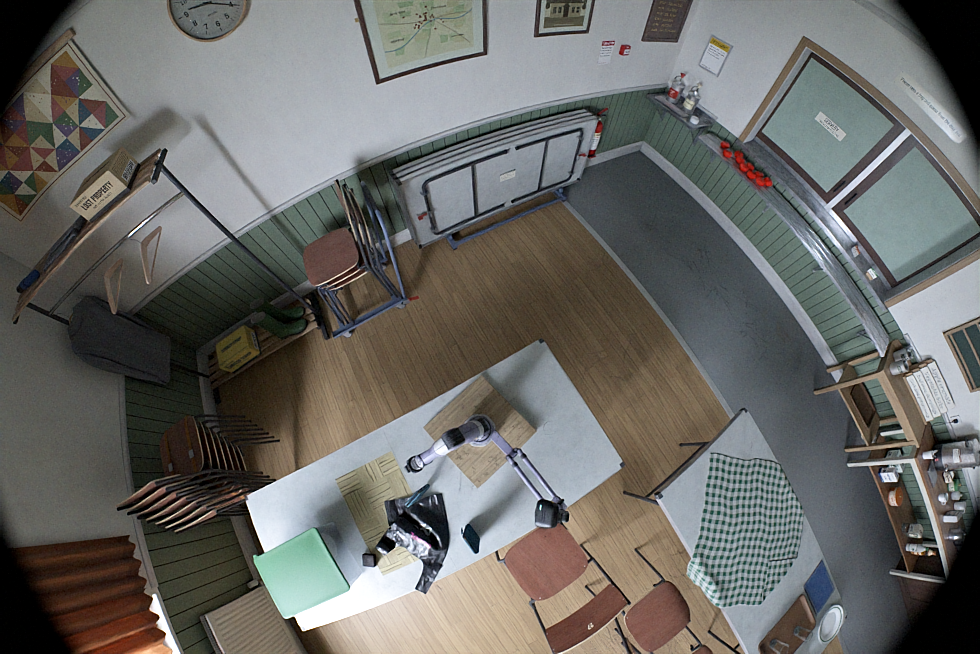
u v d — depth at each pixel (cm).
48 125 44.1
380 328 234.0
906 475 129.9
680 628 109.5
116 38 45.2
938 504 79.1
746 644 80.6
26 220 57.1
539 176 253.7
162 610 72.7
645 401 207.5
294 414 207.3
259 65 95.8
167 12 52.3
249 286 203.2
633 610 117.7
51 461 59.7
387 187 206.9
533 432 131.3
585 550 156.7
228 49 81.2
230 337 202.4
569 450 129.2
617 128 270.6
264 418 205.5
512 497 121.9
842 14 71.4
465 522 117.9
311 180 167.7
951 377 88.2
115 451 100.0
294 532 113.5
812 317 212.3
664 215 278.2
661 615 114.7
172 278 149.9
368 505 120.3
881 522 137.7
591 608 103.8
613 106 239.1
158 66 66.2
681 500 116.7
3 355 48.4
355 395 213.5
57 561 39.1
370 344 229.0
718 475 119.6
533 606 123.6
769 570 95.7
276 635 120.9
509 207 268.4
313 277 173.5
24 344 61.5
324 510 118.6
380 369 221.1
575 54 174.2
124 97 64.6
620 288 244.5
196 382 198.4
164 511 90.9
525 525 116.9
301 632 141.3
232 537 152.2
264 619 122.9
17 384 53.2
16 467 41.1
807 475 171.9
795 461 178.3
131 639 49.0
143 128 80.6
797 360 213.4
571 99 210.3
